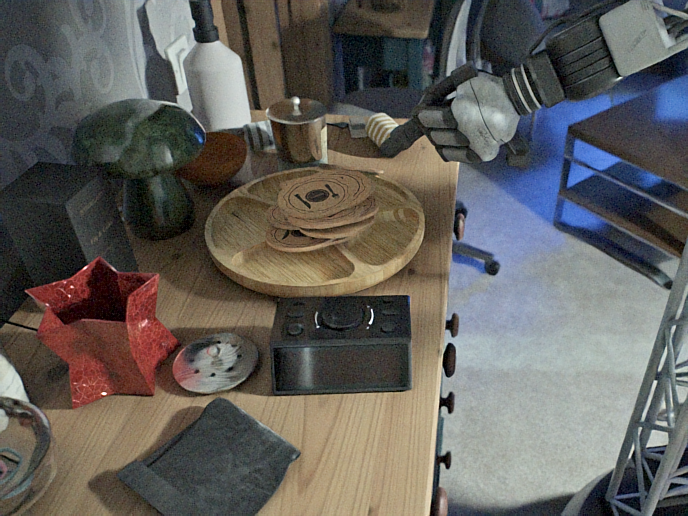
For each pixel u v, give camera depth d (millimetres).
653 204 2536
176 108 845
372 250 878
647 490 1152
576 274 2434
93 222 729
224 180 994
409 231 917
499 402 1930
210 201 982
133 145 779
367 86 3368
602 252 2552
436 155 1128
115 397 681
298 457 629
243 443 629
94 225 731
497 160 3104
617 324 2224
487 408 1910
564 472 1748
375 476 620
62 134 881
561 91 792
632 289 2378
